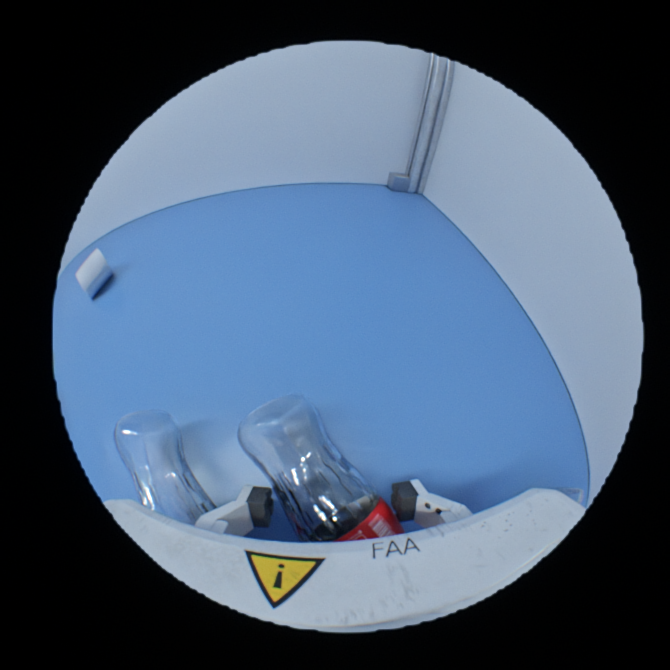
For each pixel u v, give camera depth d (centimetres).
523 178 18.8
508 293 26.2
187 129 22.2
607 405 11.9
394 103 27.4
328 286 22.9
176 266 23.3
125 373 14.8
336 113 28.6
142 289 20.7
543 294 21.2
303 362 17.8
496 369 19.1
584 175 8.9
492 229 27.5
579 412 16.1
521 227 22.2
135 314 18.6
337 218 31.7
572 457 13.6
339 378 17.4
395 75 21.4
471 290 25.3
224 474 12.3
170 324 18.4
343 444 14.6
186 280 22.0
